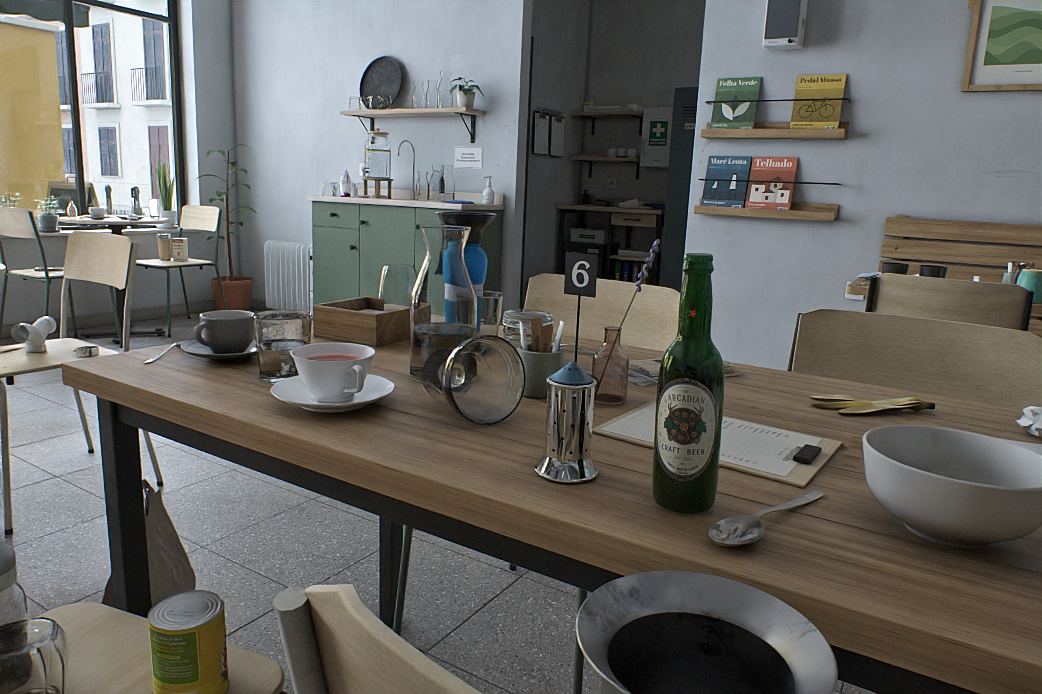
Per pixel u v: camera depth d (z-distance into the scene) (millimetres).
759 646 466
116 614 922
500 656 1584
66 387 3406
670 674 515
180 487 2369
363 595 1796
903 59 3097
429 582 1869
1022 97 2895
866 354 1338
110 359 1056
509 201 4268
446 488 667
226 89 5357
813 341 1371
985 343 1242
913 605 495
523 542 677
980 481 643
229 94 5385
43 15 5613
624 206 5710
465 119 4345
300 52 4986
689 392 595
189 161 5297
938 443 664
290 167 5209
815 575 530
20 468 2457
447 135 4433
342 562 1948
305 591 372
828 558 557
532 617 1735
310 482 828
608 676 397
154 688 762
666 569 559
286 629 365
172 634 734
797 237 3441
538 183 5707
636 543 570
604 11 5955
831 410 957
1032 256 2917
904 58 3094
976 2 2908
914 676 509
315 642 378
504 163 4246
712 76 3537
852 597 502
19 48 6477
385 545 1634
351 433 790
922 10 3032
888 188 3204
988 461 641
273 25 5087
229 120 5417
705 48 3535
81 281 4668
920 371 1296
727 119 3479
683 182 5348
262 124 5299
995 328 1234
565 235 6208
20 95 6541
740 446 789
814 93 3282
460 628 1679
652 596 492
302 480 835
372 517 2220
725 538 579
